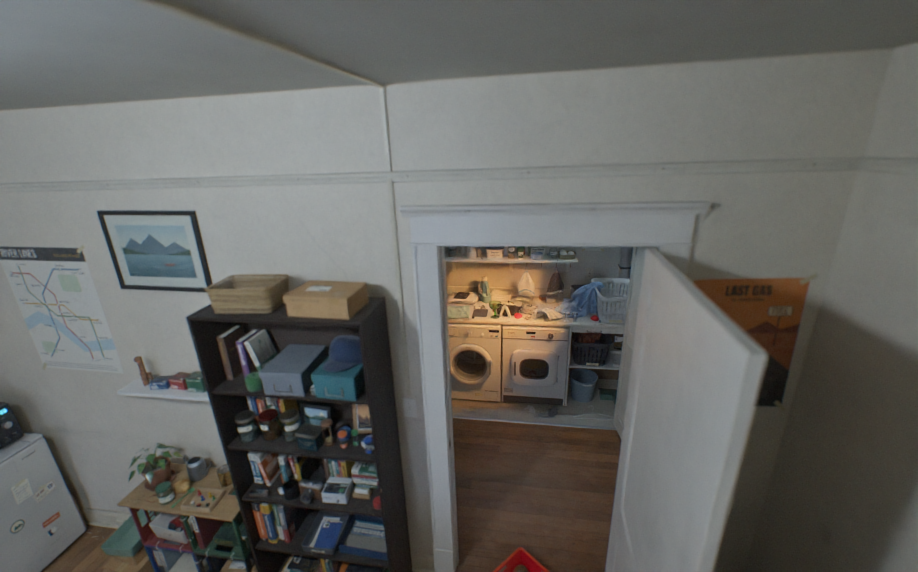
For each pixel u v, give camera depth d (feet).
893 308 4.291
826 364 5.212
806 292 5.313
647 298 5.302
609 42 3.506
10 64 3.383
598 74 4.883
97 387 8.168
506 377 13.064
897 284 4.251
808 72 4.537
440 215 5.700
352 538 7.398
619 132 5.055
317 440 6.365
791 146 4.800
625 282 13.108
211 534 7.829
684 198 5.183
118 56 3.268
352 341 5.997
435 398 6.798
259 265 6.574
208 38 2.864
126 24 2.485
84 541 9.210
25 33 2.577
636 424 5.770
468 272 14.500
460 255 13.963
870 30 3.472
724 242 5.279
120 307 7.363
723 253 5.327
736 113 4.781
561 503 9.658
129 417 8.307
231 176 6.097
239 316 5.714
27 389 8.545
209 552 7.611
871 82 4.473
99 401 8.297
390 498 6.693
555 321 12.275
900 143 4.250
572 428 12.133
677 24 3.019
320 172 5.877
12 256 7.377
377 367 5.955
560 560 8.356
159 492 7.217
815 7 2.738
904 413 4.144
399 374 6.832
